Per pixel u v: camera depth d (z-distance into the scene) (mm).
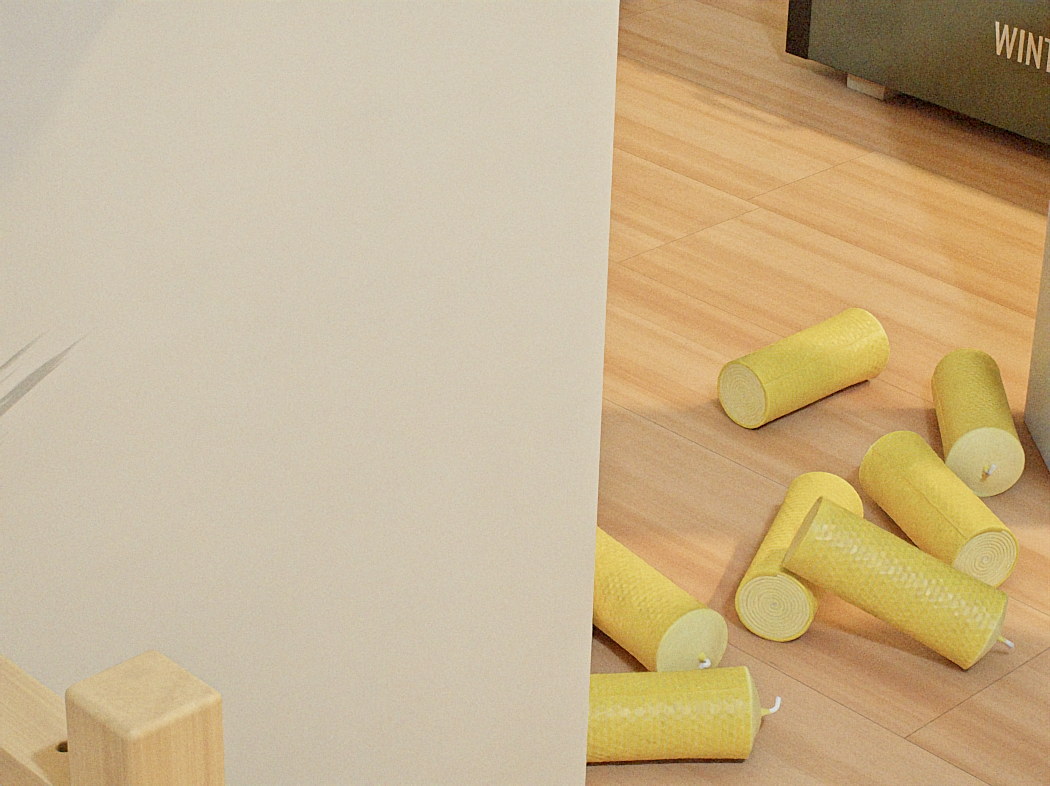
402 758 1273
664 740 1626
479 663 1291
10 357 1016
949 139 2618
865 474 1934
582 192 1228
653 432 2045
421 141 1140
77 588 1082
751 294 2276
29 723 765
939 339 2211
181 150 1044
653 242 2365
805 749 1672
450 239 1174
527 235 1210
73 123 1000
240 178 1071
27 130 986
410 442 1200
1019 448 1954
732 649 1773
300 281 1116
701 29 2878
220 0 1032
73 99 996
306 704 1209
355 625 1215
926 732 1694
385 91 1114
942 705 1722
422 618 1248
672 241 2369
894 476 1905
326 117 1094
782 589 1765
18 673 788
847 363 2083
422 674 1262
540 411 1259
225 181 1066
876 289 2295
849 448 2034
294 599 1179
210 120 1049
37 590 1067
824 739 1683
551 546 1301
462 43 1137
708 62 2786
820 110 2674
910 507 1879
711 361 2158
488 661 1296
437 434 1212
